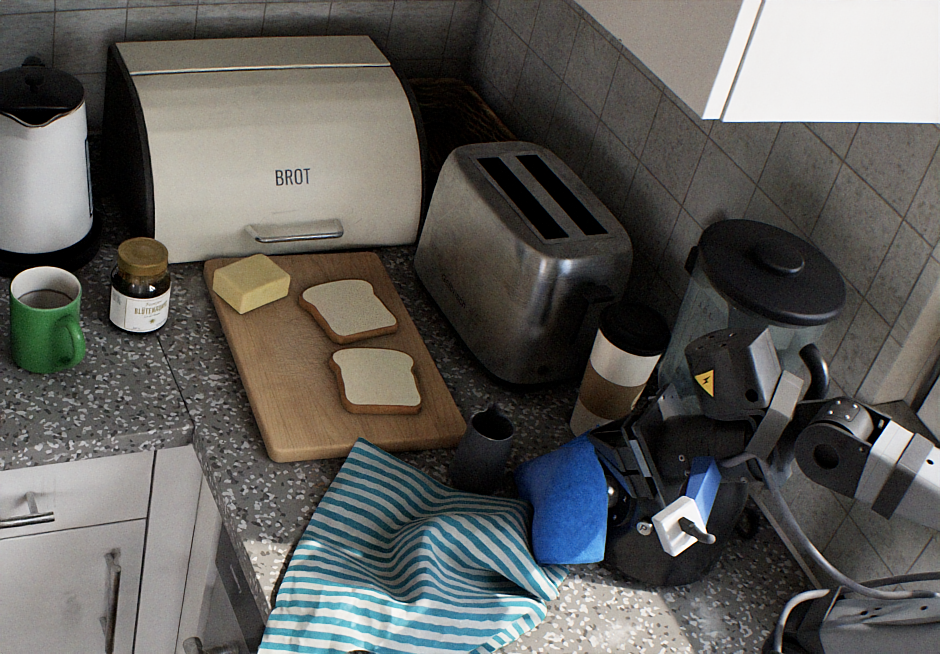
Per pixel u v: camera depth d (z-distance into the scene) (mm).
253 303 1500
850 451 933
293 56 1642
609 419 1384
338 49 1669
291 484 1339
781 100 889
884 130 1102
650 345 1304
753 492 1383
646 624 1238
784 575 1299
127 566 1582
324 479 1348
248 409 1416
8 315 1498
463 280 1486
